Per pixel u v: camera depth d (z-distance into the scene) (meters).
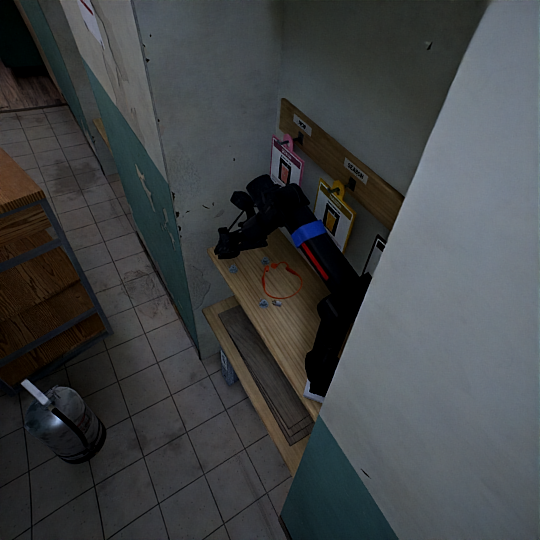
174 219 1.287
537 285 0.268
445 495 0.463
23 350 1.752
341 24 0.848
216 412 1.868
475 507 0.423
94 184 2.932
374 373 0.501
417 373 0.421
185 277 1.522
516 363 0.306
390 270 0.396
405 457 0.511
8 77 3.858
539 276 0.265
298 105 1.090
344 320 0.776
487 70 0.247
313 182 1.163
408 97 0.762
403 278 0.383
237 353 1.582
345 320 0.782
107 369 1.981
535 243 0.259
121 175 2.089
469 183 0.283
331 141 0.995
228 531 1.573
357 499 0.723
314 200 1.194
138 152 1.402
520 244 0.267
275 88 1.141
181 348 2.078
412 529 0.571
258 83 1.101
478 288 0.310
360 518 0.746
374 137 0.878
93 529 1.566
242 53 1.018
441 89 0.696
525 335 0.290
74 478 1.668
